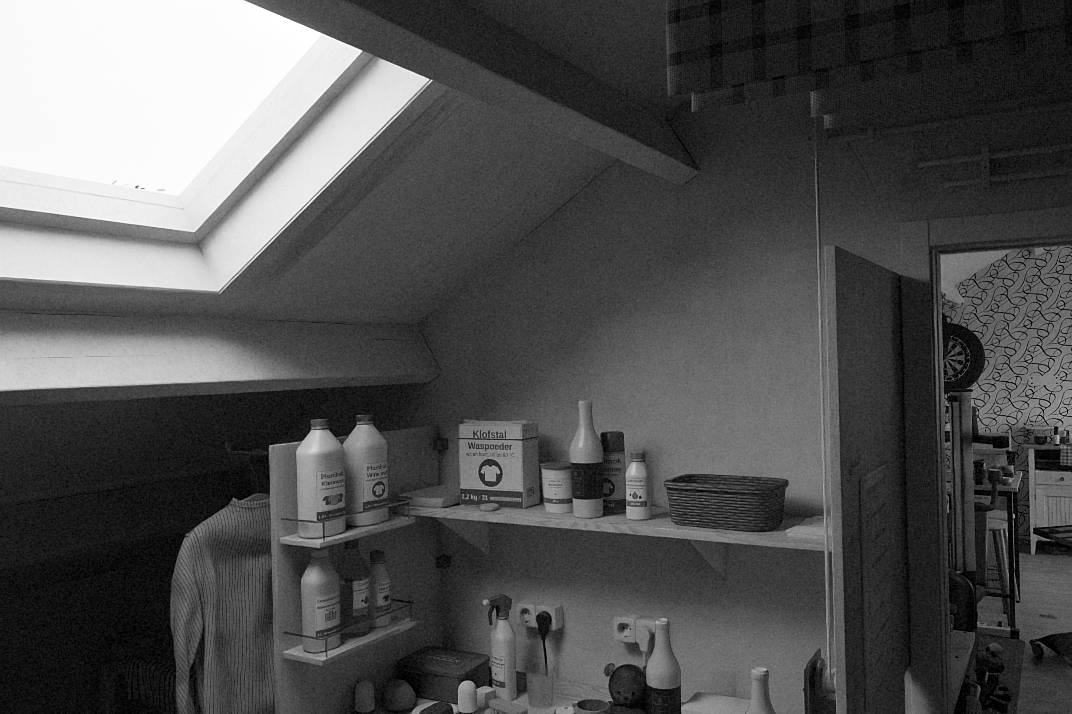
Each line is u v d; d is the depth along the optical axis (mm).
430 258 2311
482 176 2058
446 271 2434
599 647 2372
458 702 2249
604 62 1889
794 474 2100
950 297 7490
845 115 948
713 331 2199
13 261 1588
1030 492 7696
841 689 1421
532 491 2335
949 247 1924
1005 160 1866
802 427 2089
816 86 700
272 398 2636
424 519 2562
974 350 8272
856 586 1499
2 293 1594
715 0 688
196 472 2899
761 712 1723
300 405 2798
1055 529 5146
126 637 2987
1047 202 1827
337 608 2109
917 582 1952
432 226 2157
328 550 2110
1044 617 5900
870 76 679
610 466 2193
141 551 3349
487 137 1915
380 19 1180
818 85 699
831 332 1423
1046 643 5078
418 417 2680
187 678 1948
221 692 2028
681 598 2250
